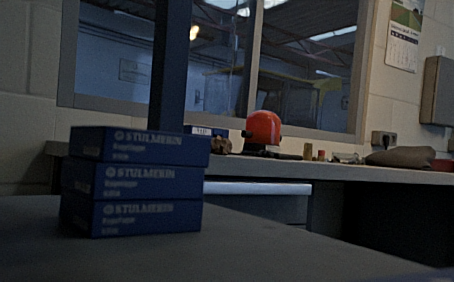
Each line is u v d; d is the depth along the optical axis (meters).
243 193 0.813
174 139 0.270
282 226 0.334
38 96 1.147
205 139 0.284
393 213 1.821
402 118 2.271
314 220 1.872
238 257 0.224
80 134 0.282
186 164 0.276
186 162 0.276
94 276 0.177
